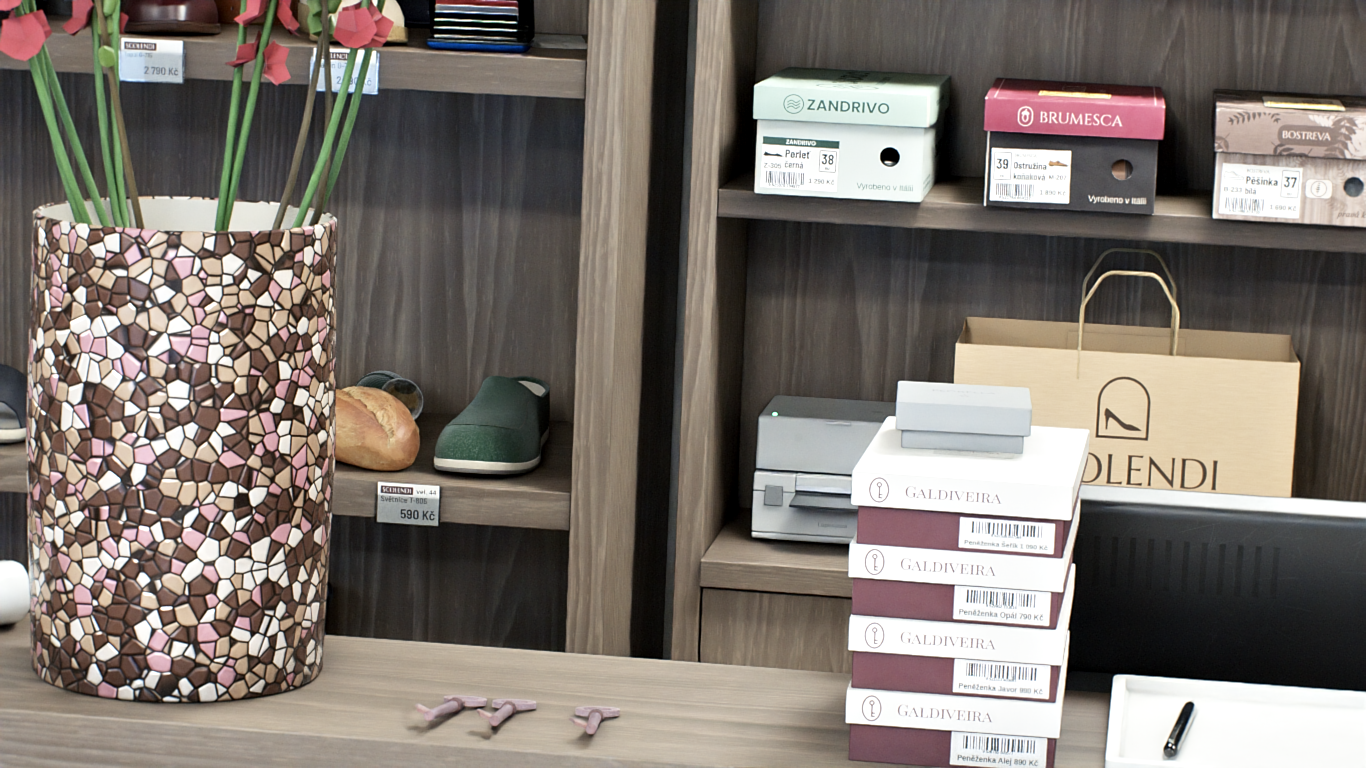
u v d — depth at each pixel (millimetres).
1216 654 2393
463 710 2216
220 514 2185
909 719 2123
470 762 2135
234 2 3894
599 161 3562
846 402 3970
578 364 3598
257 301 2176
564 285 4027
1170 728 2216
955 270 3973
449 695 2252
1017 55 3926
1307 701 2293
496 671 2321
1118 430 3685
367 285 4061
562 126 3999
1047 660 2107
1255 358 3868
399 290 4056
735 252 3893
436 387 4068
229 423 2178
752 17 3911
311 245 2205
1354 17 3866
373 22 2192
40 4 3927
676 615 3782
